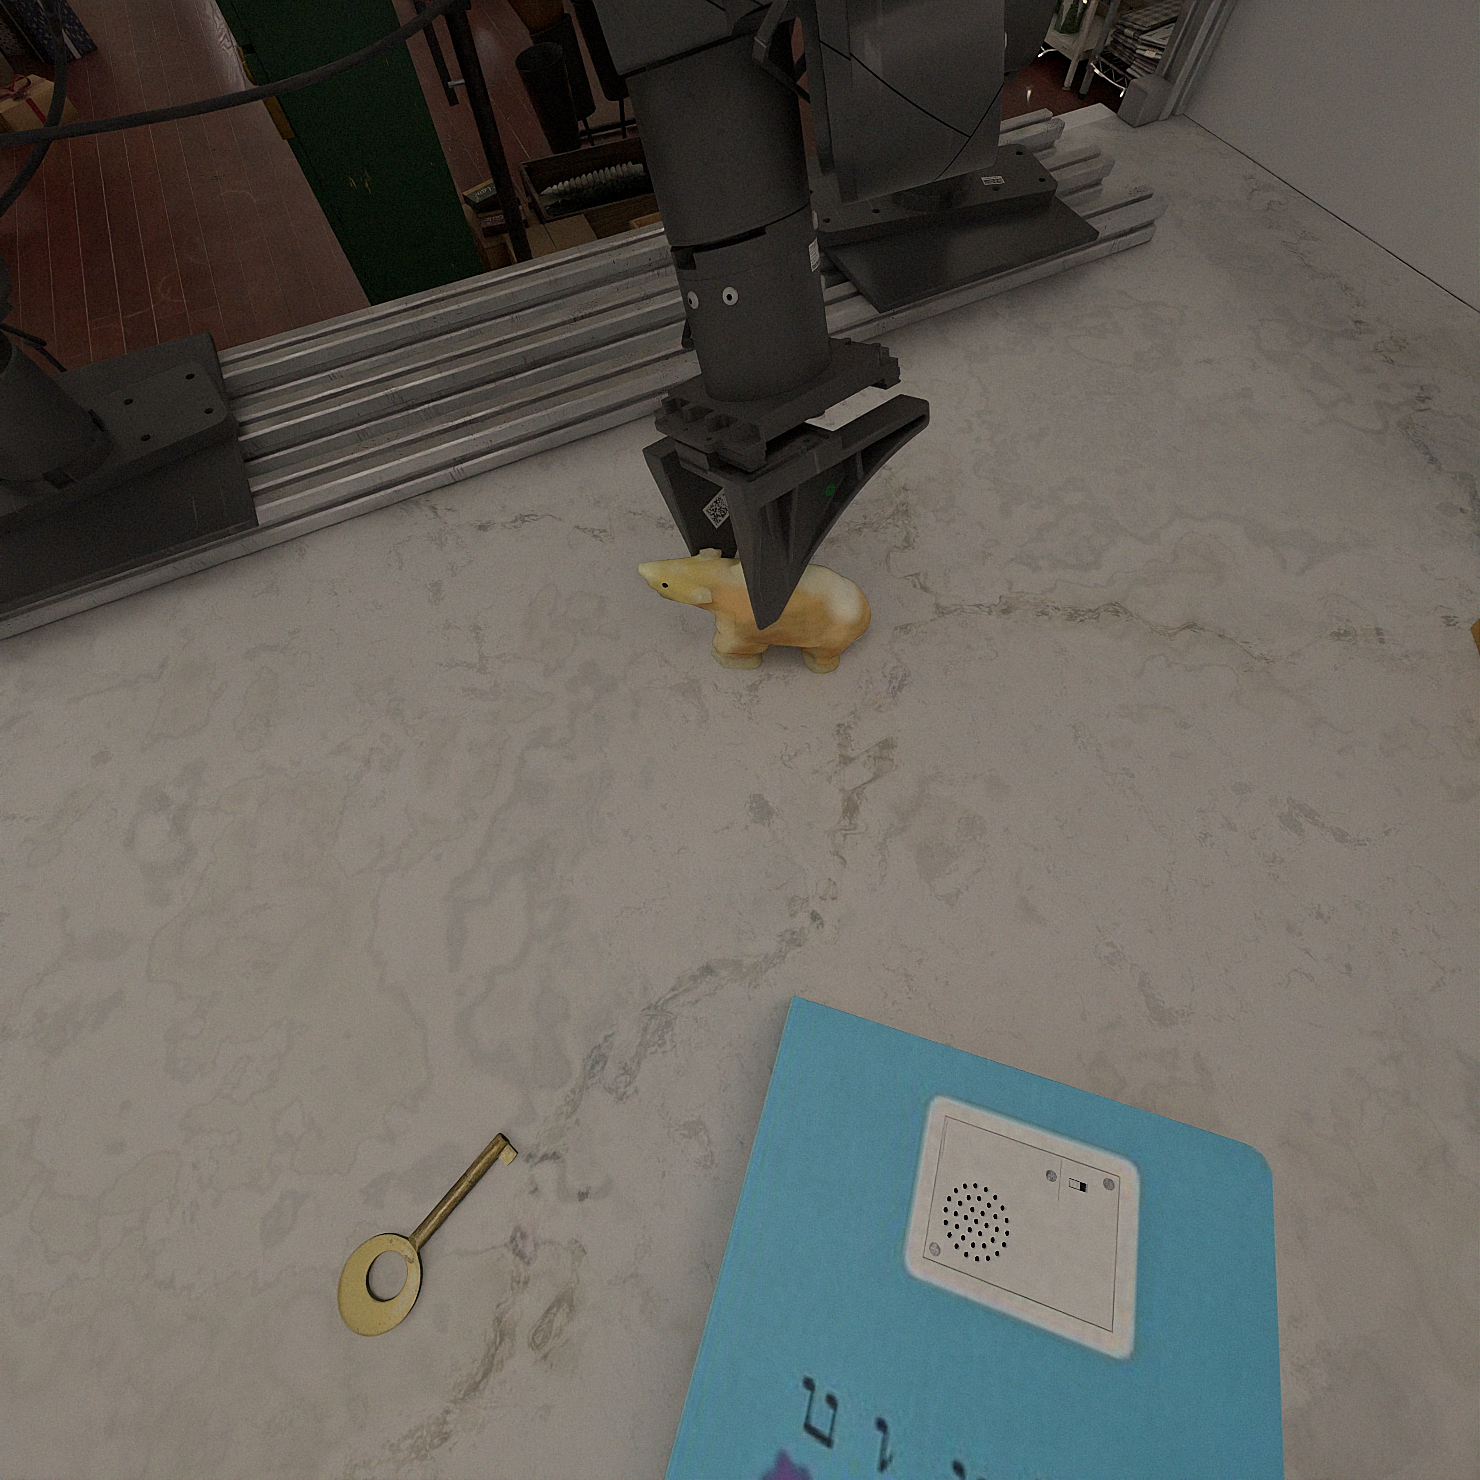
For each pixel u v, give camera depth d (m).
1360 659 0.392
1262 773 0.363
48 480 0.392
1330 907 0.334
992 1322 0.235
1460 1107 0.297
